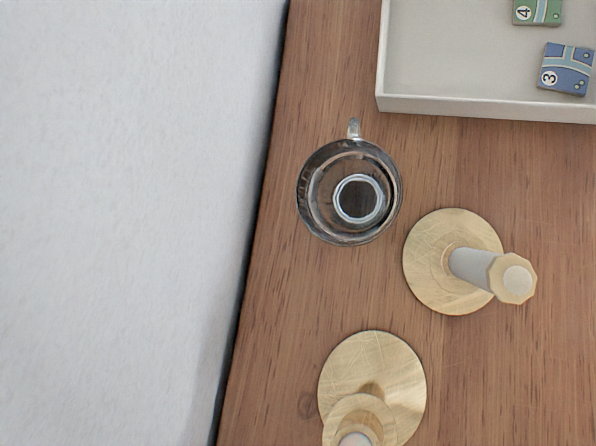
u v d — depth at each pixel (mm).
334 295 512
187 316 415
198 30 380
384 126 544
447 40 558
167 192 358
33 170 240
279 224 526
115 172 298
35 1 233
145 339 355
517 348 501
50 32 242
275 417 493
